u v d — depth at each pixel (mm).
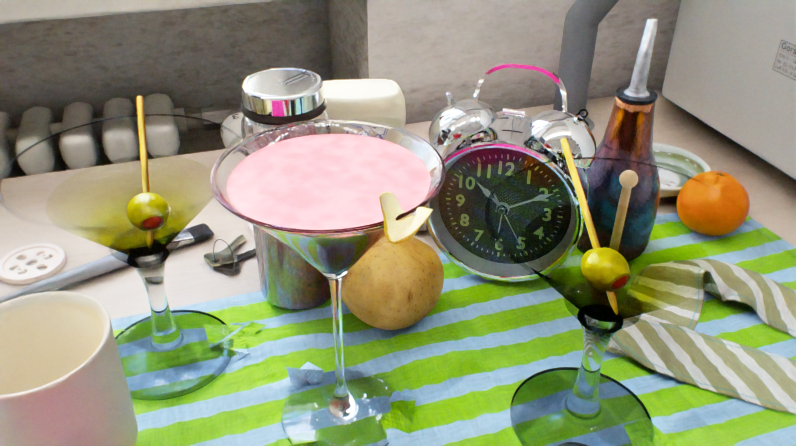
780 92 675
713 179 611
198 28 920
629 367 497
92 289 569
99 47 895
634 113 537
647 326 523
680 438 445
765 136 701
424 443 440
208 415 460
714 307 552
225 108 889
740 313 546
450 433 448
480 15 812
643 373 492
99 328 406
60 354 429
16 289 568
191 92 960
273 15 941
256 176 370
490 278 568
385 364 494
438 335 522
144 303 554
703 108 777
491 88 866
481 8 808
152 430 450
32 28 861
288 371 480
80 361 433
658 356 499
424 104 849
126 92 933
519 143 506
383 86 541
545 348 513
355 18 822
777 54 671
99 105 931
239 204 347
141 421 456
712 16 742
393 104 527
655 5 877
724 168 738
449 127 510
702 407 467
